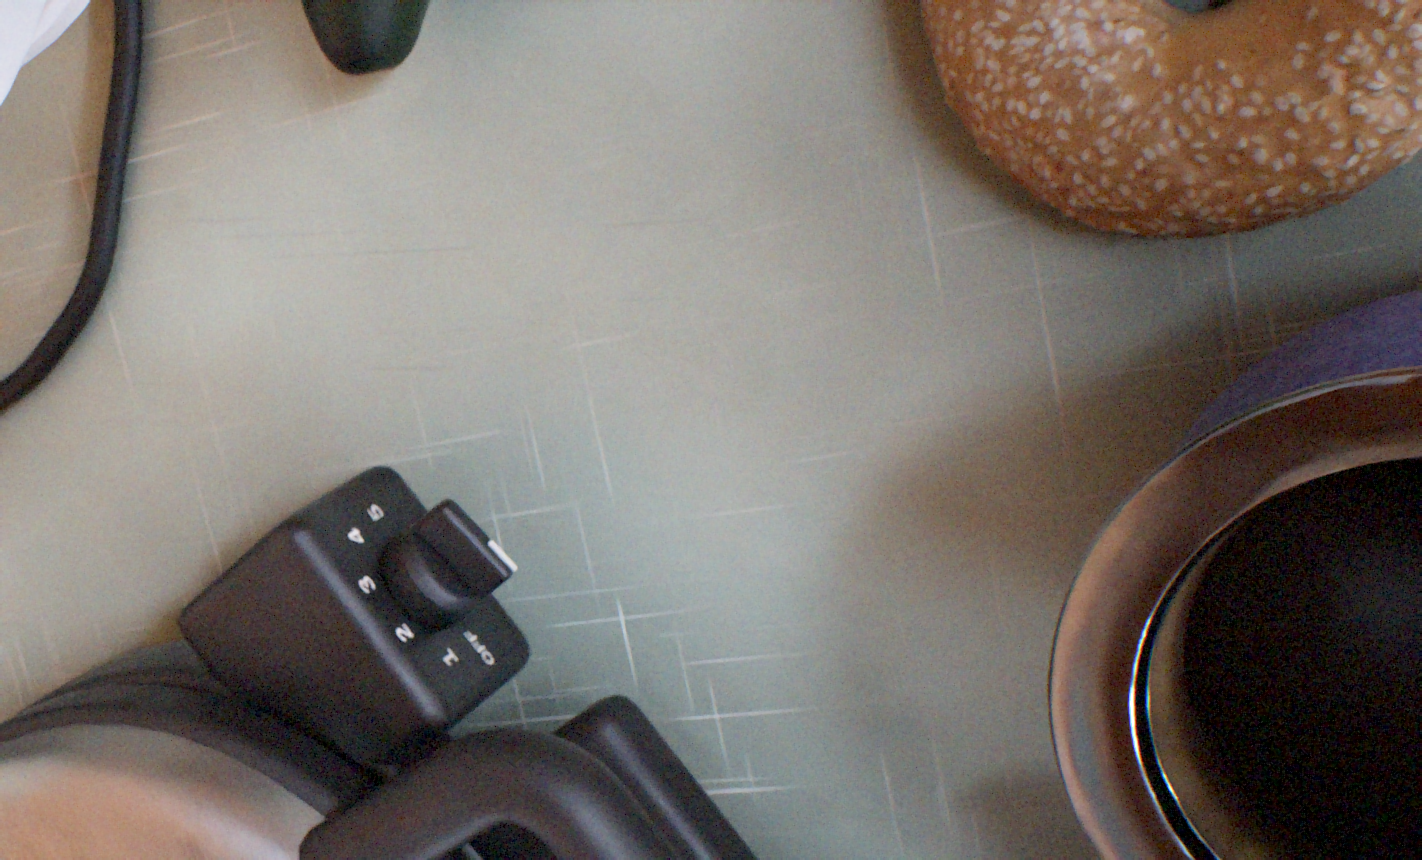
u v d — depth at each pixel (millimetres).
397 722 430
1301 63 337
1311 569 362
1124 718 308
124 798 427
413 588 430
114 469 520
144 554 524
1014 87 358
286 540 430
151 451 512
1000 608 416
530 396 454
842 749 443
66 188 501
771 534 436
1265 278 373
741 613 445
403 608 433
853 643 434
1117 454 395
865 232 406
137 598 529
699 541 444
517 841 425
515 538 467
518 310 449
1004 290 396
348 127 457
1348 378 279
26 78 497
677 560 448
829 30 398
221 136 474
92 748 437
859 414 418
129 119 481
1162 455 391
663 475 444
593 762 383
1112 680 307
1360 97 334
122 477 519
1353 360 308
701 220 422
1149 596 300
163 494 514
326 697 437
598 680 468
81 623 541
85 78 488
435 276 457
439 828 394
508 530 467
